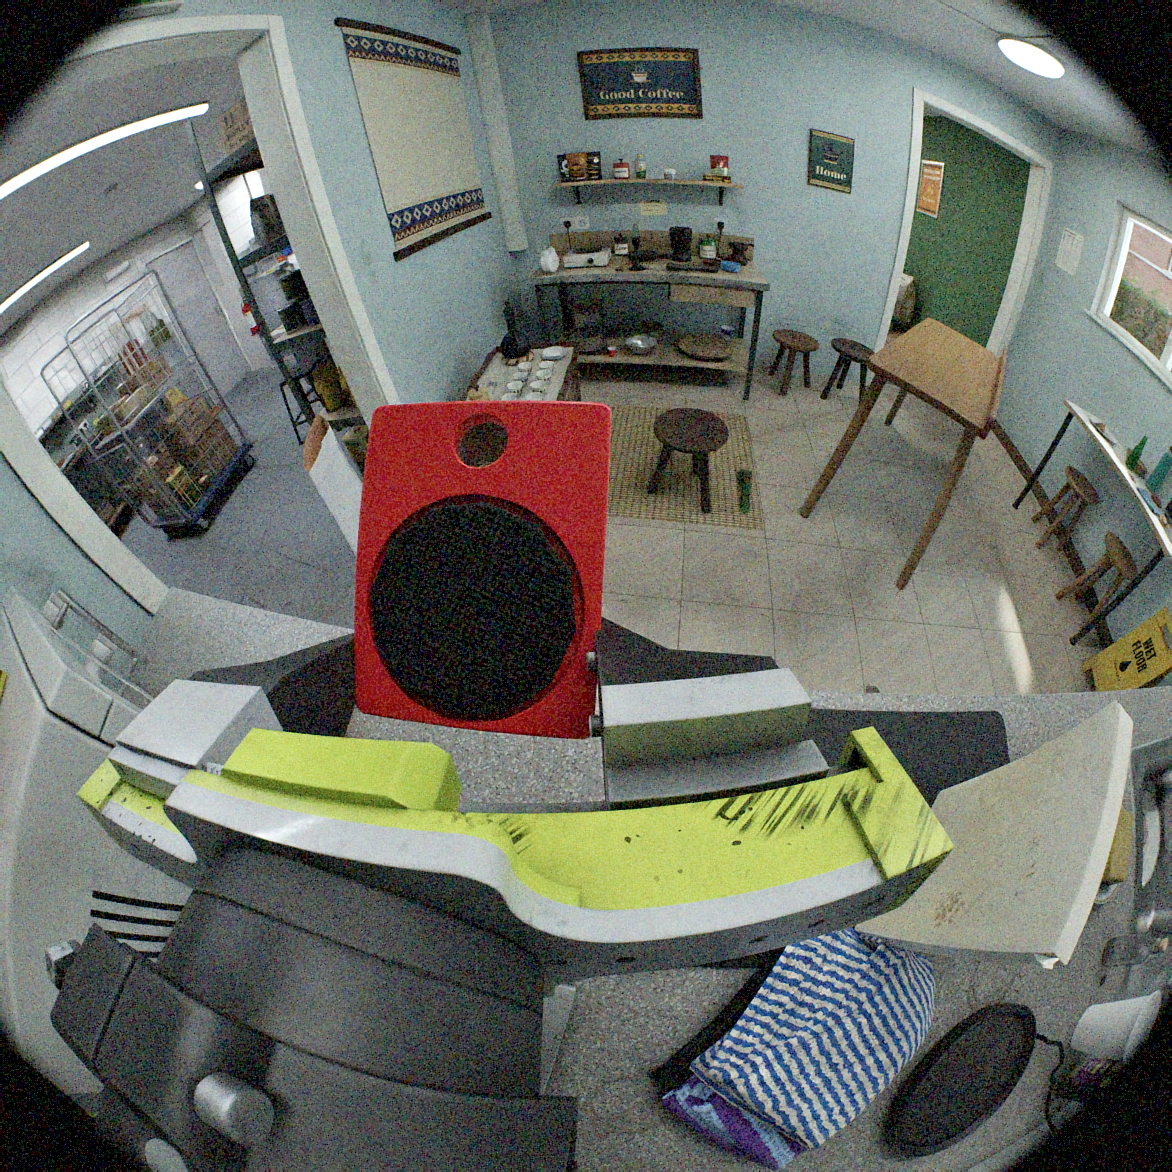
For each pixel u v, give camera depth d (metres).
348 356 1.183
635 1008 0.210
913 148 0.898
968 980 0.142
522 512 0.122
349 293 1.005
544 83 1.161
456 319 1.693
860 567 1.462
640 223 1.847
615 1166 0.104
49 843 0.074
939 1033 0.118
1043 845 0.098
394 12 0.433
